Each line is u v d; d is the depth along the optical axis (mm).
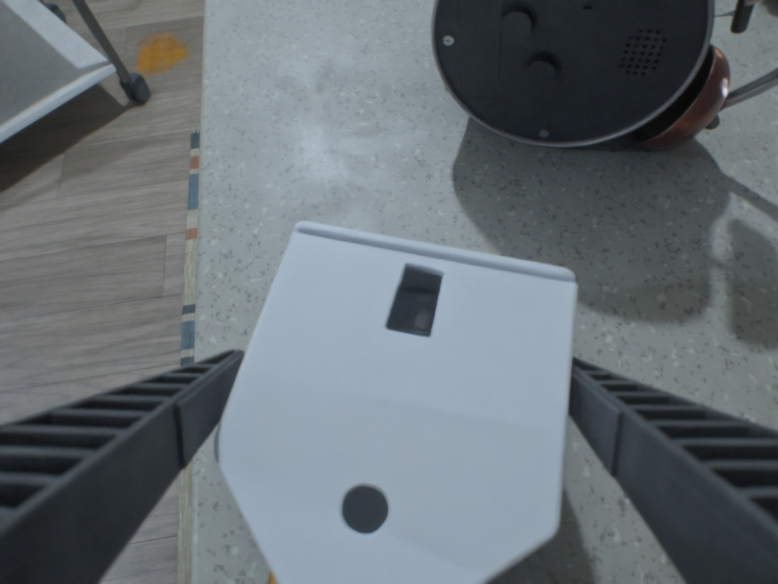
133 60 1656
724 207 231
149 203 1380
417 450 108
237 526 174
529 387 114
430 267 129
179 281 1265
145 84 1545
